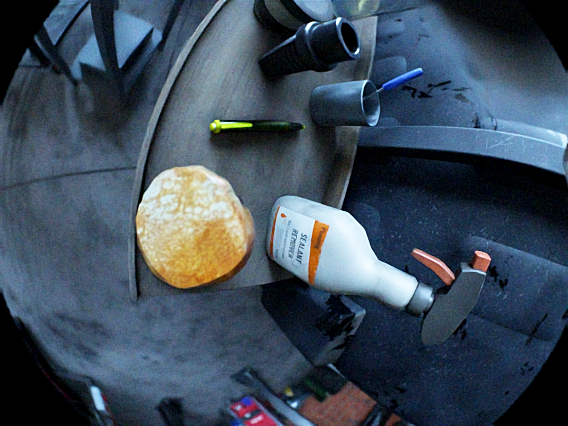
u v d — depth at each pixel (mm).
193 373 1135
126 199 699
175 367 990
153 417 656
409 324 209
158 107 121
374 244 304
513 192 122
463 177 194
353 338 279
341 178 315
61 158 380
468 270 99
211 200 124
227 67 160
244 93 184
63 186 414
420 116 262
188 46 118
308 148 276
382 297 148
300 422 1001
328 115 244
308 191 300
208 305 1176
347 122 237
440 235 213
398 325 223
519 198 113
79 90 357
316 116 259
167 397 888
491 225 148
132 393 587
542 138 67
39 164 265
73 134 408
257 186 229
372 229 311
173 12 344
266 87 200
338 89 218
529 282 71
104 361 493
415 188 261
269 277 283
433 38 219
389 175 305
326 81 269
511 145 101
